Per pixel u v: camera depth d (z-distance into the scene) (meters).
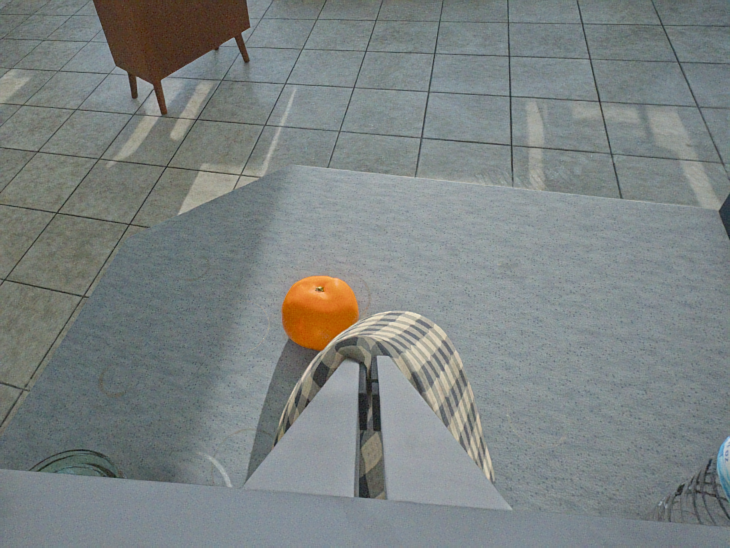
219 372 0.478
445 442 0.110
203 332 0.510
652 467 0.379
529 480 0.383
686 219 0.530
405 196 0.605
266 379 0.467
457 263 0.529
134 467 0.427
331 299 0.460
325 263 0.551
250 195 0.641
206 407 0.456
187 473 0.418
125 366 0.495
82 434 0.453
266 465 0.102
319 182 0.642
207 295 0.542
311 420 0.123
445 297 0.503
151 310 0.537
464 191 0.599
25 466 0.440
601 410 0.411
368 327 0.243
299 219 0.602
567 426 0.406
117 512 0.050
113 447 0.441
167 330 0.517
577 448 0.394
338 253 0.558
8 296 1.783
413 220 0.578
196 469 0.420
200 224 0.617
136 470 0.425
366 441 0.167
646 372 0.427
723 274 0.481
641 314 0.464
